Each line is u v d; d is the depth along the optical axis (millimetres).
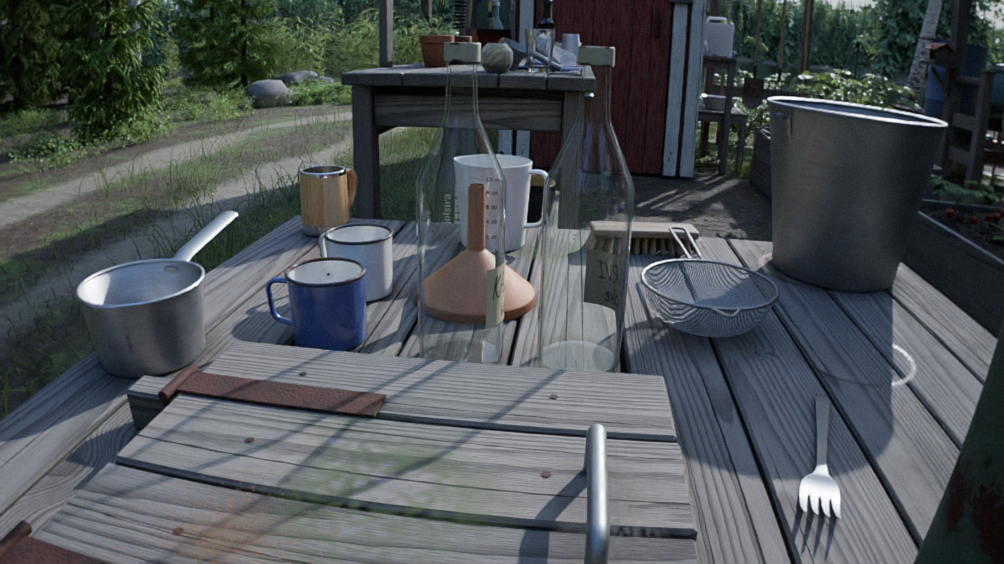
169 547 334
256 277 891
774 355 697
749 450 526
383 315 781
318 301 656
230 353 570
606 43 4195
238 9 9872
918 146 779
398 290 860
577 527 376
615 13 4123
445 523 374
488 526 373
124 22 6313
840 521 432
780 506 455
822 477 478
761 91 5555
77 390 573
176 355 619
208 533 349
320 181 1041
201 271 660
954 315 805
